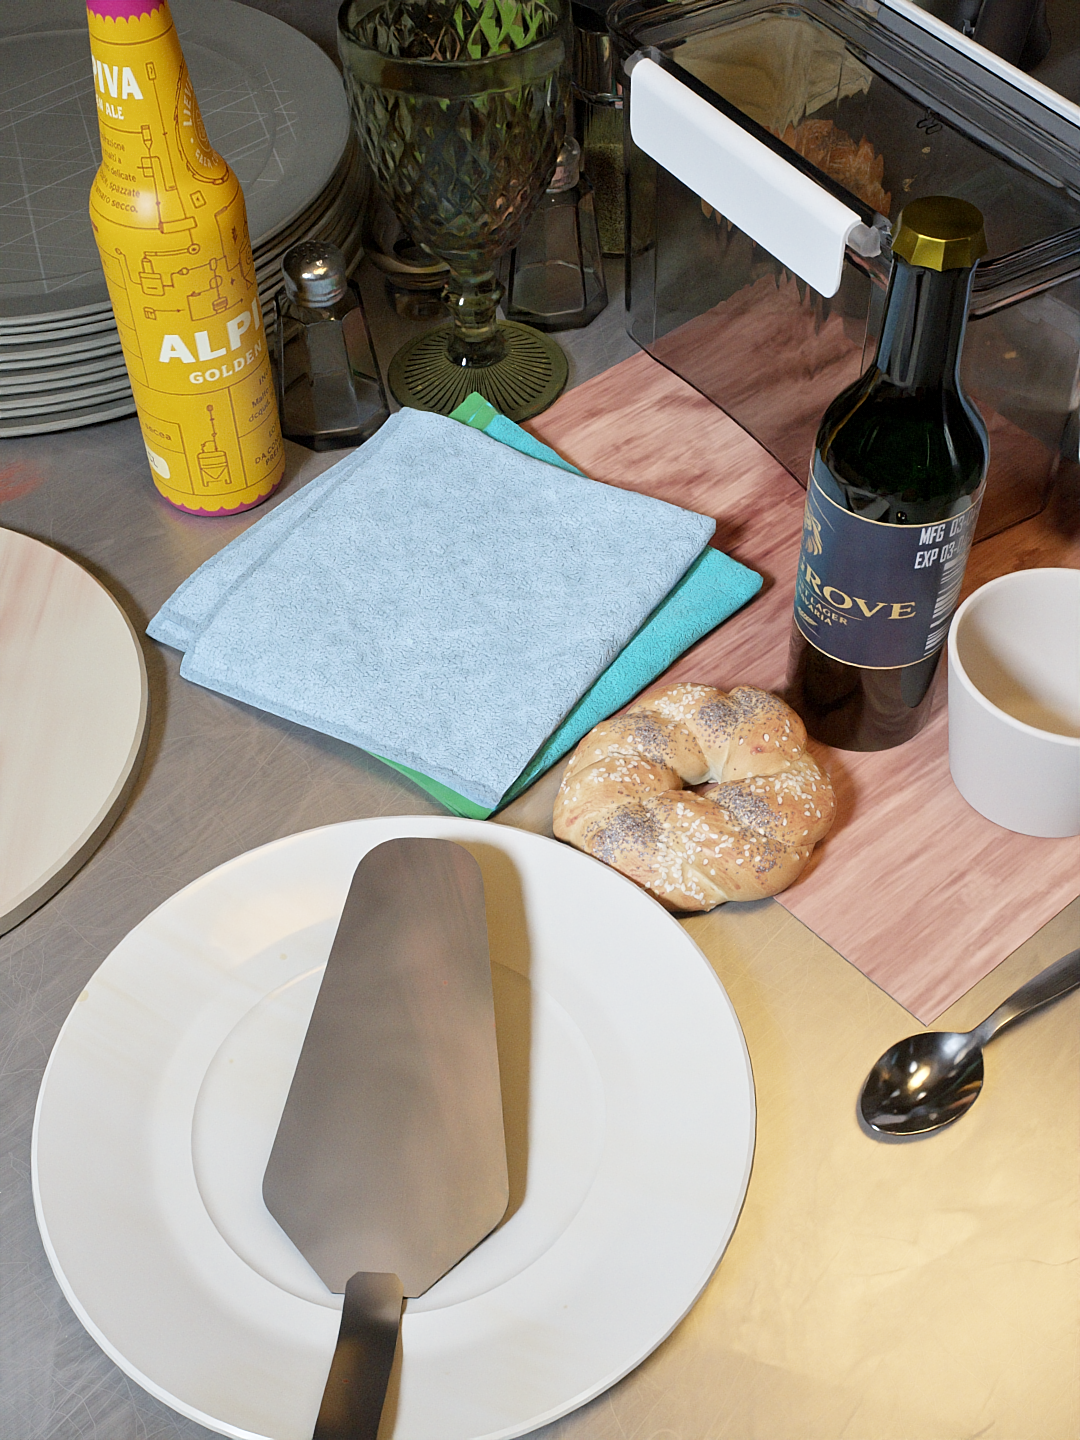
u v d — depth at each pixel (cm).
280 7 99.6
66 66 87.0
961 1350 48.2
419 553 66.9
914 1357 48.1
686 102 63.8
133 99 58.3
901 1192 51.3
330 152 80.1
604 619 63.7
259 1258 49.7
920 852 59.3
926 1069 53.6
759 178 61.4
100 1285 48.0
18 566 67.6
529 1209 50.6
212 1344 47.4
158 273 62.1
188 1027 54.5
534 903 56.9
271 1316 48.4
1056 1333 48.5
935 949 56.7
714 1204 49.3
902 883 58.5
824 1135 52.6
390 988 53.0
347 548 67.3
